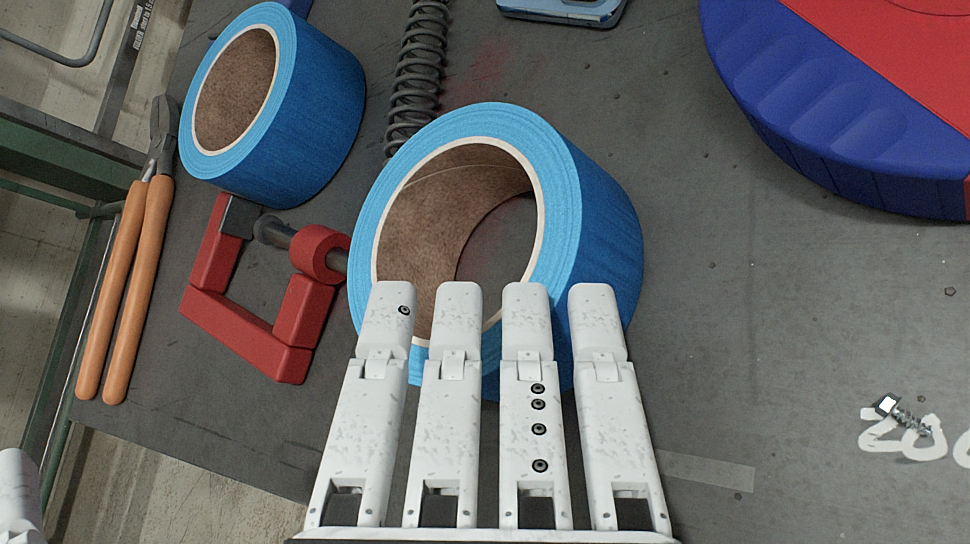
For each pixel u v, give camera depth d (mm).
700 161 250
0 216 2164
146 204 485
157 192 484
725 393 222
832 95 190
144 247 473
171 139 507
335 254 335
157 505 1913
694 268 240
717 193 243
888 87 181
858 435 196
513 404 159
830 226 217
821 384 206
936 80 177
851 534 191
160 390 434
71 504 2210
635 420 155
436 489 151
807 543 196
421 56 367
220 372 399
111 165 1888
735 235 235
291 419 349
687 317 237
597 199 225
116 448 2136
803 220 222
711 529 213
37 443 1676
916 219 202
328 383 340
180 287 455
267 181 368
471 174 277
